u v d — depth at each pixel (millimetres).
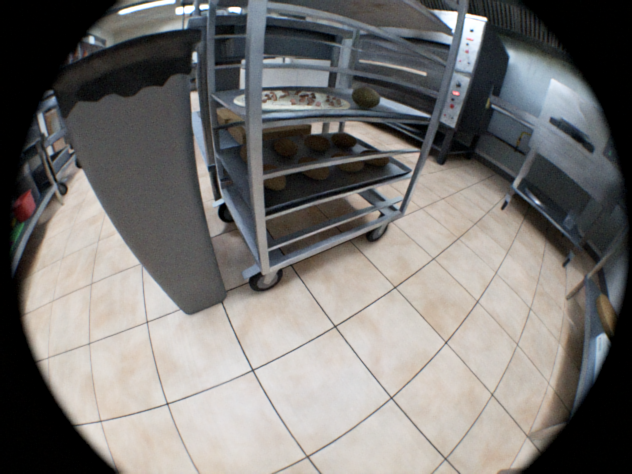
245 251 892
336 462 382
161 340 561
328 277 847
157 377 470
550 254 1157
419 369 600
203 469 306
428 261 965
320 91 822
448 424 450
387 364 613
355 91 607
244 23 538
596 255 1188
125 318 573
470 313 766
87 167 218
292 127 1147
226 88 1828
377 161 799
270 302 740
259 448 392
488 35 953
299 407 498
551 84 713
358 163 728
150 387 439
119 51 137
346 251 957
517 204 1687
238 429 423
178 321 625
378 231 961
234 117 1267
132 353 495
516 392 486
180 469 283
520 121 1141
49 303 464
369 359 624
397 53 1679
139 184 307
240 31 617
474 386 537
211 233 942
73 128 163
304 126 1180
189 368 522
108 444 236
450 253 1023
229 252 877
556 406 374
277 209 565
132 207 322
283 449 400
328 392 539
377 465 373
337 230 1051
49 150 1028
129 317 581
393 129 2691
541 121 917
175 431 367
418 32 1350
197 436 377
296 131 1141
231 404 473
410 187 830
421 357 631
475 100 1466
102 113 188
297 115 416
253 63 266
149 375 465
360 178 739
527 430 350
